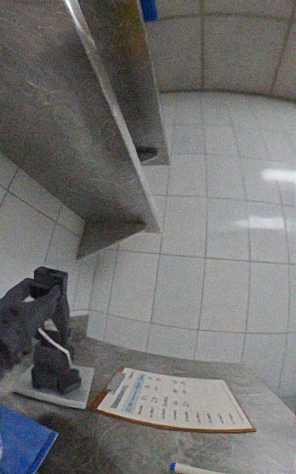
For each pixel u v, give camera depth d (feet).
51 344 0.745
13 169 1.041
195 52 2.537
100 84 0.505
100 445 0.462
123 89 1.372
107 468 0.346
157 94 1.408
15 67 0.374
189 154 2.850
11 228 1.109
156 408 0.807
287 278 1.896
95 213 1.836
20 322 0.338
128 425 0.634
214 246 2.264
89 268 2.358
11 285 1.119
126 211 1.689
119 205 1.579
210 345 1.875
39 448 0.333
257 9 1.303
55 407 0.639
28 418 0.486
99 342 1.976
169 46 2.493
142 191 1.294
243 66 2.561
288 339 1.642
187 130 3.074
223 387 1.079
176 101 3.540
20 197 1.160
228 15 1.582
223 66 2.713
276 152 2.518
